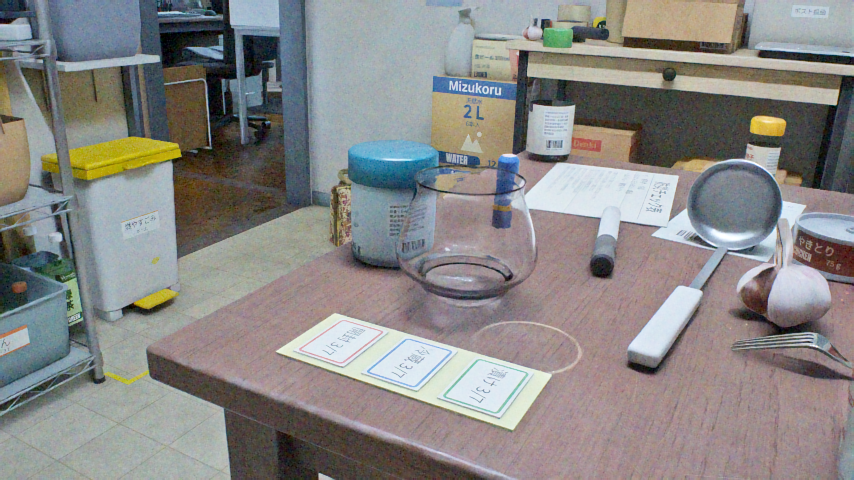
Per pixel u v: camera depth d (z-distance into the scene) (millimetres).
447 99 2327
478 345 418
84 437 1424
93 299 1918
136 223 1914
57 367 1683
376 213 513
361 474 409
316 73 2812
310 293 483
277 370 385
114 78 2018
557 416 349
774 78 1622
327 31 2726
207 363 390
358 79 2722
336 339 415
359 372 382
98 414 1503
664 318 430
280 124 4750
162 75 3394
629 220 650
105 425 1466
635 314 463
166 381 405
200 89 3769
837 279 522
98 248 1834
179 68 3596
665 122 2203
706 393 372
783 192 768
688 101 2149
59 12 1654
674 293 470
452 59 2290
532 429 338
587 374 388
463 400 356
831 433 338
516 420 342
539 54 1887
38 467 1328
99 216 1804
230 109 4370
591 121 2070
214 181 3332
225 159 3760
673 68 1728
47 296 1491
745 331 442
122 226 1874
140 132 3371
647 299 486
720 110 2111
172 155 1966
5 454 1360
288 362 393
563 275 525
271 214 2868
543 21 2018
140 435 1438
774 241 606
